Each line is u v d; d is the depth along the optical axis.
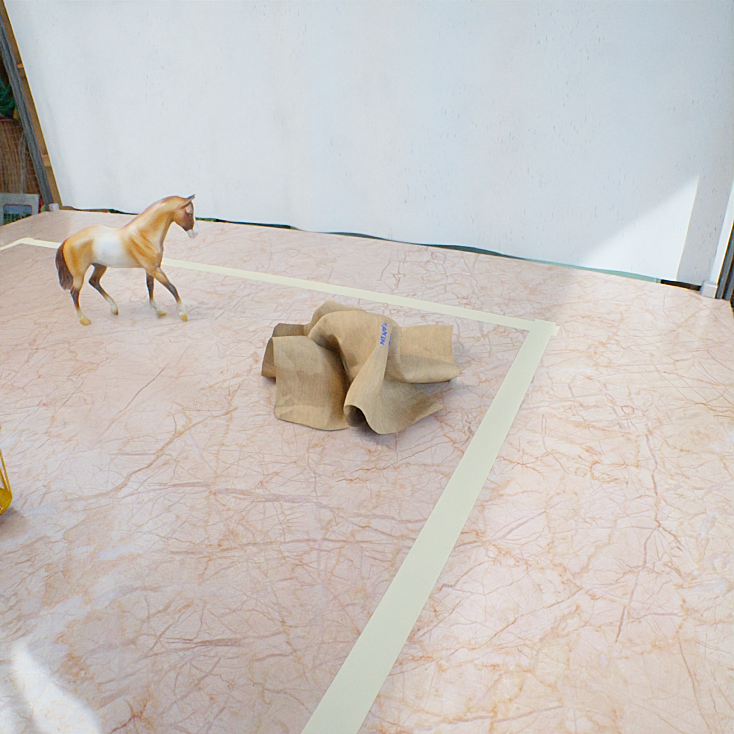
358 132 0.845
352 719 0.248
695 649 0.266
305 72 0.814
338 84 0.815
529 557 0.332
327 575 0.327
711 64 0.571
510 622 0.292
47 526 0.363
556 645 0.277
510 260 0.798
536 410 0.468
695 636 0.272
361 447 0.435
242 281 0.763
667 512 0.355
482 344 0.575
